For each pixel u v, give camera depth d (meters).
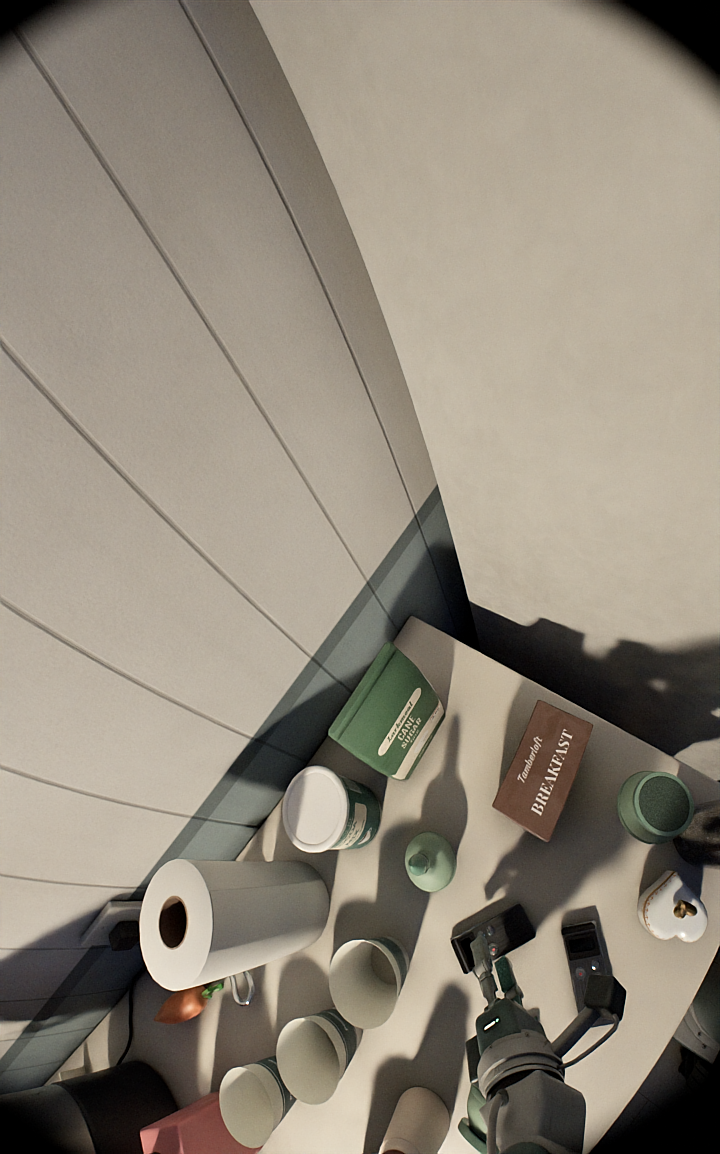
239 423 0.294
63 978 0.312
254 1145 0.181
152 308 0.216
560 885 0.288
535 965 0.254
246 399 0.291
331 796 0.356
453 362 0.287
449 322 0.258
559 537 0.352
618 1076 0.158
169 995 0.376
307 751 0.520
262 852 0.467
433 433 0.376
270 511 0.345
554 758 0.309
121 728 0.299
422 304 0.262
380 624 0.546
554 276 0.179
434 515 0.558
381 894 0.367
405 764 0.403
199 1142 0.184
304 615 0.424
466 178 0.165
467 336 0.257
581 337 0.195
